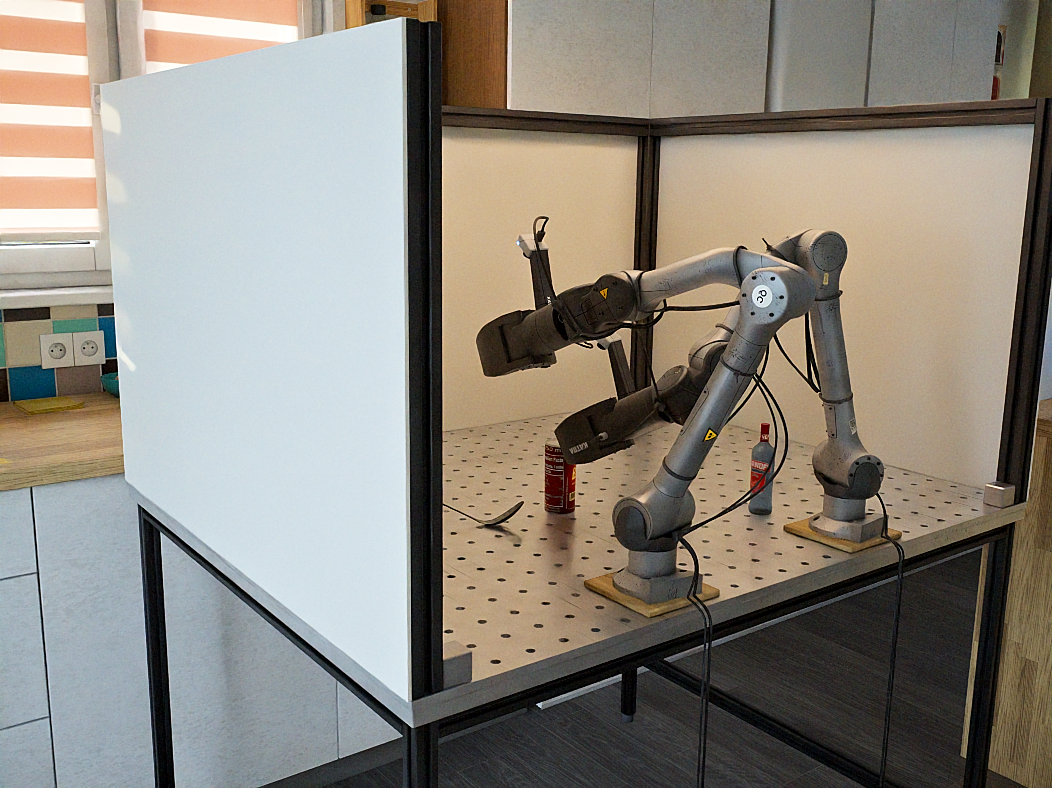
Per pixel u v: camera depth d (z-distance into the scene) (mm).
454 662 1152
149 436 1765
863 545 1610
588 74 2829
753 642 3296
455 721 1184
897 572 1677
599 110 2873
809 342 1692
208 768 2211
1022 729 2515
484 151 2263
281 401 1302
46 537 1931
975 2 3866
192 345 1543
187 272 1526
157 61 2493
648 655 1357
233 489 1471
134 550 2036
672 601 1378
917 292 2006
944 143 1929
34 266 2424
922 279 1995
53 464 1898
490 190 2289
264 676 2255
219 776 2230
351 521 1181
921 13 3679
